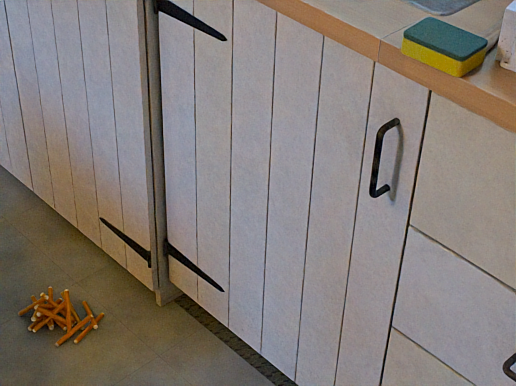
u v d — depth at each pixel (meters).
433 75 1.210
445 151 1.265
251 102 1.547
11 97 2.159
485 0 1.354
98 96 1.848
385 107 1.318
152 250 1.970
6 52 2.076
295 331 1.749
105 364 1.950
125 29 1.668
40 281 2.139
